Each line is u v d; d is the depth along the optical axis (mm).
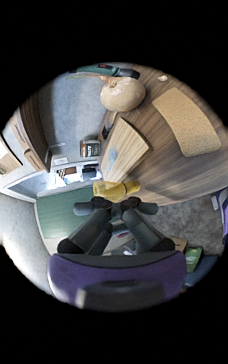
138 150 131
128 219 54
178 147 72
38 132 124
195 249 277
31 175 348
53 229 821
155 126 91
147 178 150
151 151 121
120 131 162
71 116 185
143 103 78
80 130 294
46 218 829
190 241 431
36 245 469
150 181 145
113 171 253
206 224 279
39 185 1623
